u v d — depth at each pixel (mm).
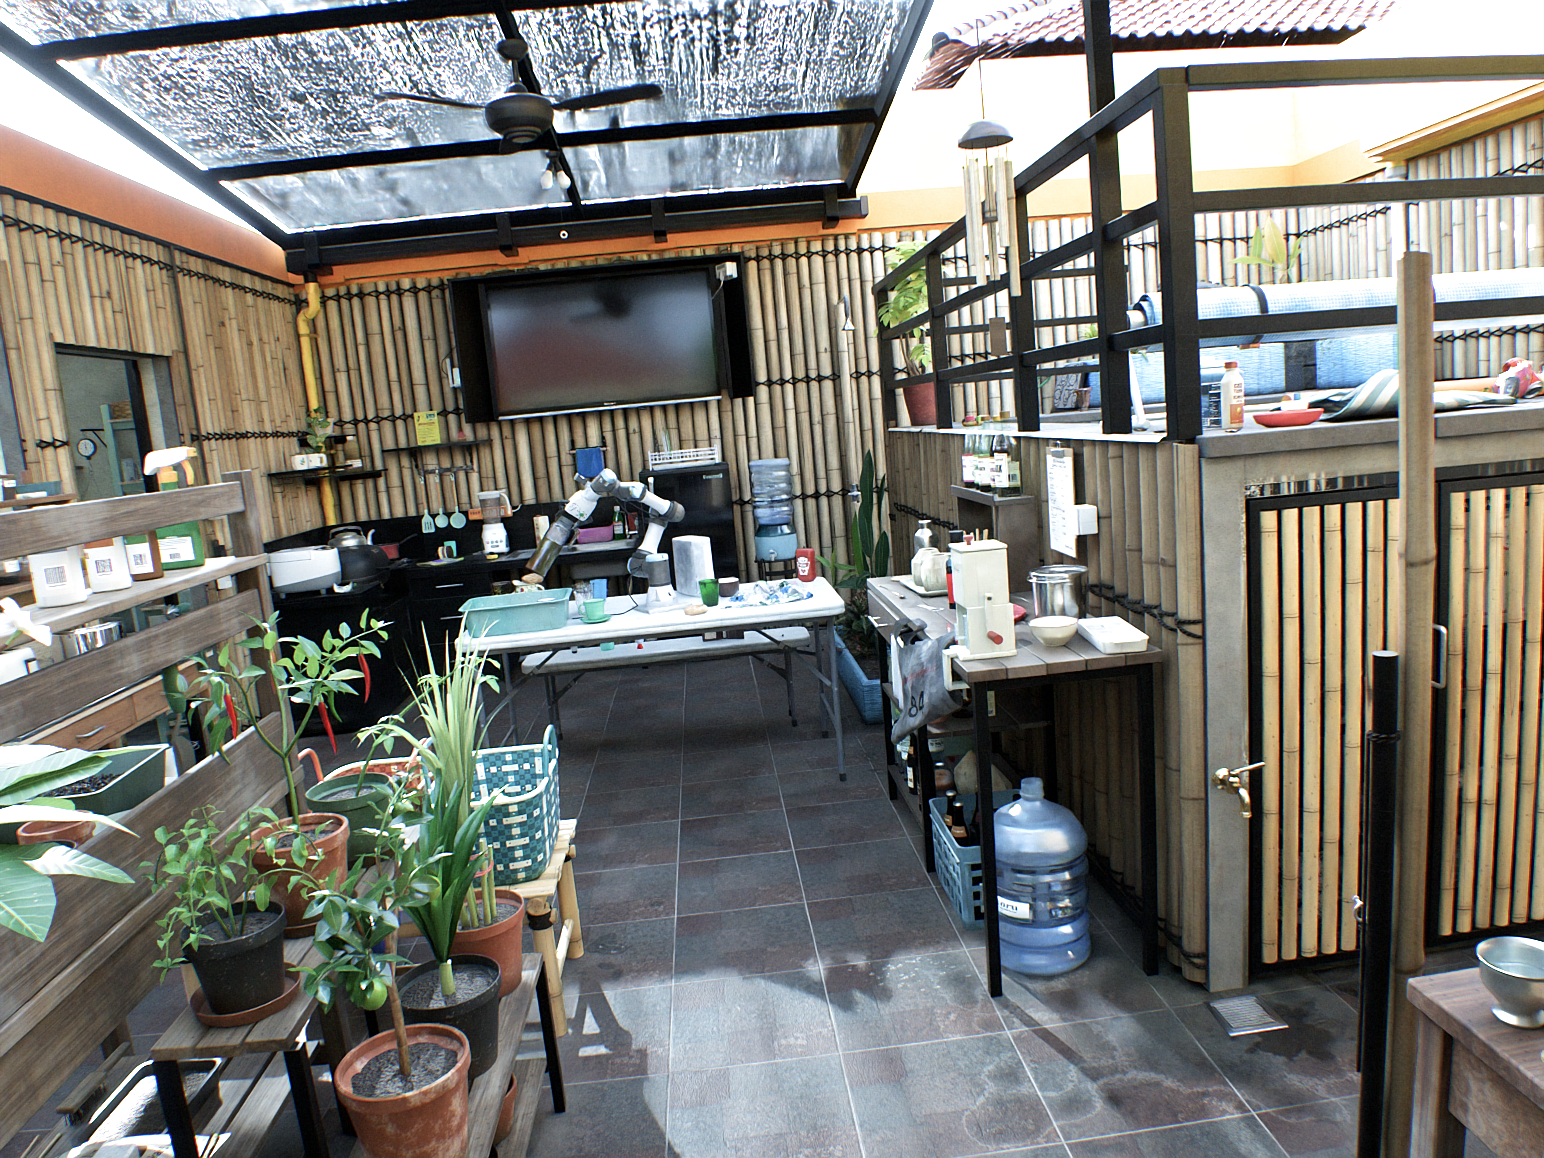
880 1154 2069
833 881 3335
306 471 5967
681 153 5911
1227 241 6991
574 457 6978
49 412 3960
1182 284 2268
